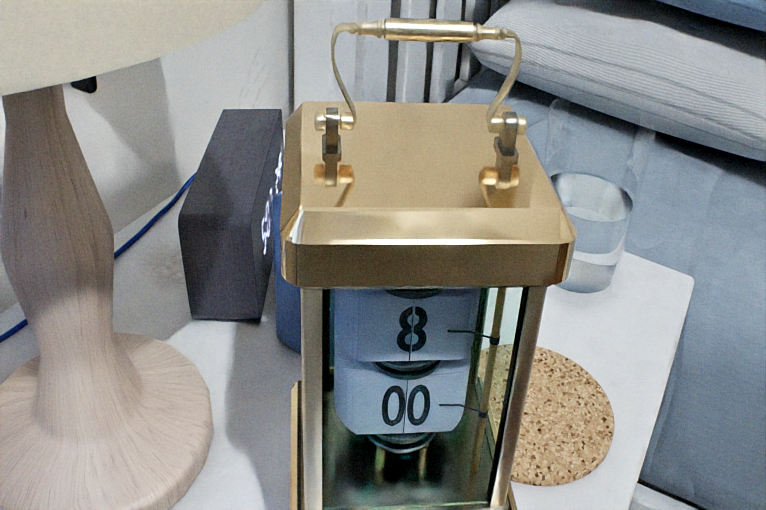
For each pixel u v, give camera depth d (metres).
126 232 0.535
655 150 0.798
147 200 0.582
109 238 0.320
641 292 0.517
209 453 0.380
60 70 0.190
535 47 0.813
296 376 0.430
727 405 0.606
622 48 0.774
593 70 0.789
